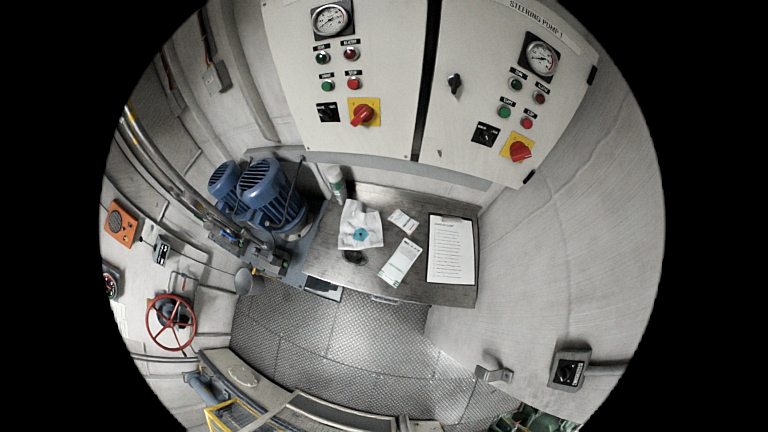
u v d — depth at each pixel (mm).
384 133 323
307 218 838
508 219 490
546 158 285
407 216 705
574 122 142
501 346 320
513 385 182
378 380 980
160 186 322
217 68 166
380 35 135
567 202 214
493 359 322
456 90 182
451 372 977
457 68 161
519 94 150
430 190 688
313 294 1289
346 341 1153
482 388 830
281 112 439
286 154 586
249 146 616
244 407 341
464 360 474
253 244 799
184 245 595
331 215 729
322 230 695
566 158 203
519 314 309
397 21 108
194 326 429
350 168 677
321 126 329
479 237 713
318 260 634
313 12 82
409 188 712
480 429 509
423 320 1233
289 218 675
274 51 143
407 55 163
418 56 161
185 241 636
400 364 1053
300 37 128
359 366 1045
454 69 164
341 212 735
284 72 195
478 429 517
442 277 592
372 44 152
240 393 423
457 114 239
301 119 312
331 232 690
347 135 345
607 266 78
